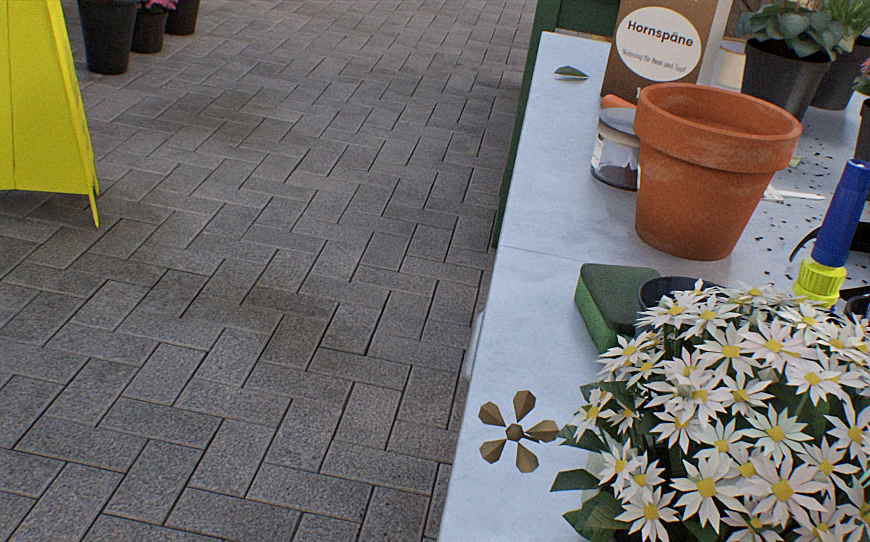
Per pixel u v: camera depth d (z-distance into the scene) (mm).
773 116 924
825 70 1285
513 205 965
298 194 3050
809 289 802
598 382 430
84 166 2572
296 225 2856
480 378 685
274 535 1743
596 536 405
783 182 1141
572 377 703
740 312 401
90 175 2616
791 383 351
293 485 1866
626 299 751
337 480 1897
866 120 1103
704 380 374
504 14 5699
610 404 426
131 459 1866
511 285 815
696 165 857
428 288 2634
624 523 389
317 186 3124
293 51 4424
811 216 1056
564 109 1269
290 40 4572
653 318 406
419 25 5184
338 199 3059
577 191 1022
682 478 359
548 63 1460
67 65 2493
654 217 908
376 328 2423
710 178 859
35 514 1704
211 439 1958
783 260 941
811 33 1247
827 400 368
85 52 3767
